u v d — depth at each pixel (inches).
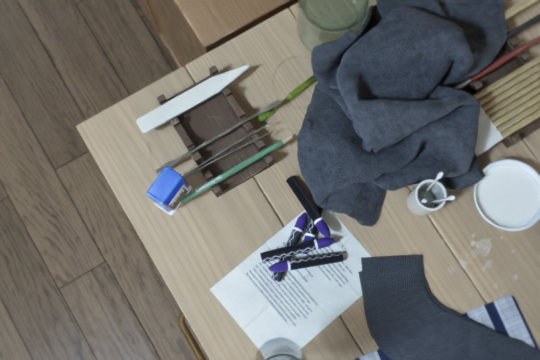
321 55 29.89
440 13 30.70
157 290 59.13
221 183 30.84
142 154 31.42
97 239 60.04
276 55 32.52
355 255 30.47
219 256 30.44
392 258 30.38
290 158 31.44
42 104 62.68
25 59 63.61
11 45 63.90
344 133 30.01
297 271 30.29
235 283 30.16
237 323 29.81
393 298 29.91
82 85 63.11
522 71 31.24
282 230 30.68
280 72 32.34
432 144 30.00
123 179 31.16
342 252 30.49
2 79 63.16
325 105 30.89
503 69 32.14
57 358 57.83
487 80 32.01
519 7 31.81
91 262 59.60
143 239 30.57
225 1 34.38
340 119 30.41
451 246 30.63
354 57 29.22
